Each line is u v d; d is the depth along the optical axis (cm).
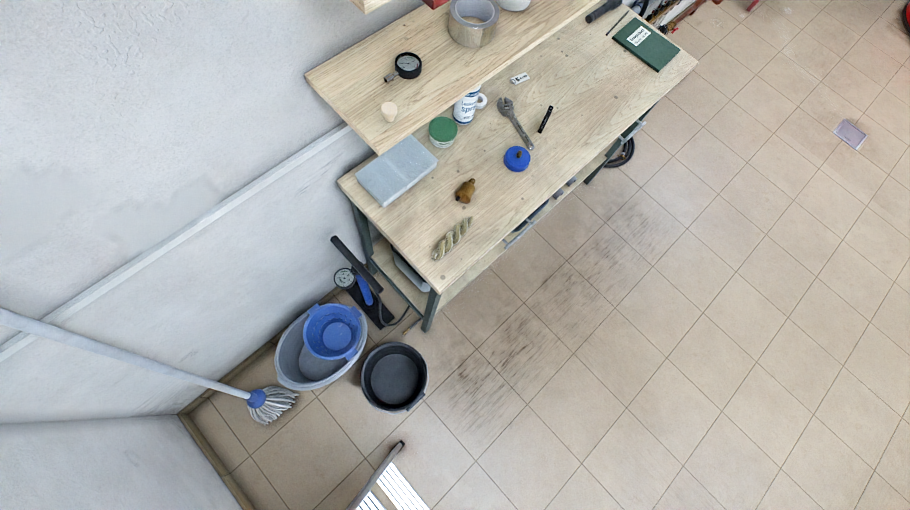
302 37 75.5
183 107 68.9
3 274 67.9
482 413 186.5
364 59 84.6
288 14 70.0
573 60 146.6
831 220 242.9
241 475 169.0
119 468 117.8
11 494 85.2
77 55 52.8
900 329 222.1
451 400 187.1
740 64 281.4
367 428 179.7
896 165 263.0
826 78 284.8
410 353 179.3
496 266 212.2
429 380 189.3
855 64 292.7
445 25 90.0
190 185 82.7
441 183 123.8
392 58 85.4
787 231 237.2
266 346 182.3
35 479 92.5
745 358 207.8
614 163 242.2
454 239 115.4
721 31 291.2
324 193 122.4
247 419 176.4
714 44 285.8
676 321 211.2
